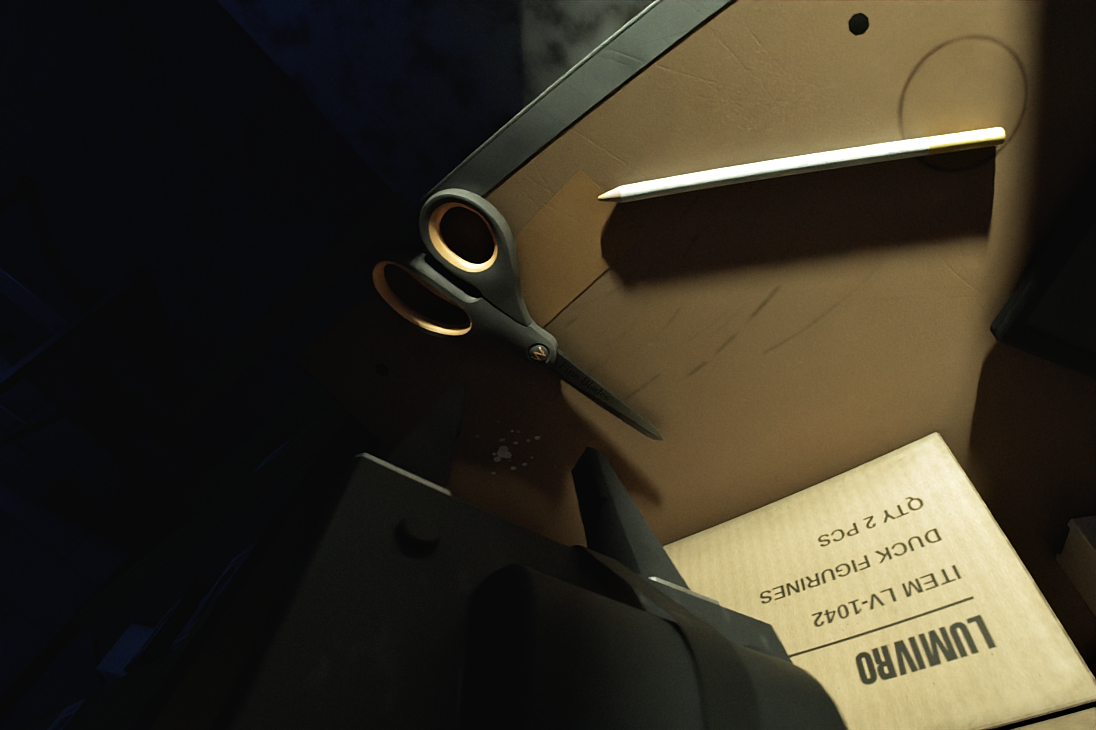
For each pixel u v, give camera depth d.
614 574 0.095
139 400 1.719
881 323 0.293
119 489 1.853
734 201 0.273
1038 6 0.206
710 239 0.285
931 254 0.270
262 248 1.356
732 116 0.253
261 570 0.417
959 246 0.265
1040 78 0.220
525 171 0.281
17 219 1.422
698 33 0.237
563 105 0.262
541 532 0.415
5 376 1.154
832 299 0.291
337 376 0.367
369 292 0.330
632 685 0.051
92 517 1.733
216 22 1.085
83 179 1.324
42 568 1.539
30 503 1.596
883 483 0.319
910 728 0.212
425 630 0.062
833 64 0.234
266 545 0.440
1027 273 0.260
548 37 0.372
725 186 0.270
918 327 0.291
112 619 1.268
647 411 0.345
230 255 1.380
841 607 0.277
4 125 1.272
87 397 1.731
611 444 0.362
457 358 0.345
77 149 1.282
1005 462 0.326
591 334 0.323
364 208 1.265
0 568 1.448
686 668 0.056
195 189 1.297
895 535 0.288
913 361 0.302
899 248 0.271
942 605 0.243
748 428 0.341
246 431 1.704
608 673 0.051
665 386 0.334
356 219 1.282
